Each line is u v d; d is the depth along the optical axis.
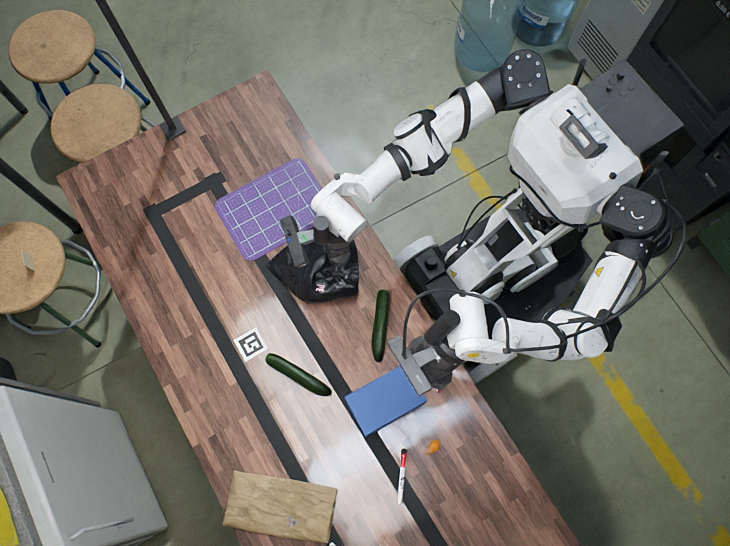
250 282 1.692
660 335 2.442
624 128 1.293
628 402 2.363
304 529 1.481
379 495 1.523
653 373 2.396
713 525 2.229
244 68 2.825
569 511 2.245
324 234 1.340
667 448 2.311
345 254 1.516
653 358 2.414
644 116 1.293
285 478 1.536
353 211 1.334
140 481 2.152
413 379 1.171
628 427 2.335
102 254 1.718
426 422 1.577
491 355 1.140
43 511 1.476
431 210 2.608
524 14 2.704
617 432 2.329
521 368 2.404
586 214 1.337
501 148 2.696
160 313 1.666
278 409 1.588
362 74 2.814
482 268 1.838
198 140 1.826
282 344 1.639
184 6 2.932
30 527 1.410
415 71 2.818
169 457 2.306
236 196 1.767
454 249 1.914
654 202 1.228
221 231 1.738
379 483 1.532
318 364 1.622
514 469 1.541
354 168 2.669
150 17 2.913
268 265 1.693
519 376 2.394
